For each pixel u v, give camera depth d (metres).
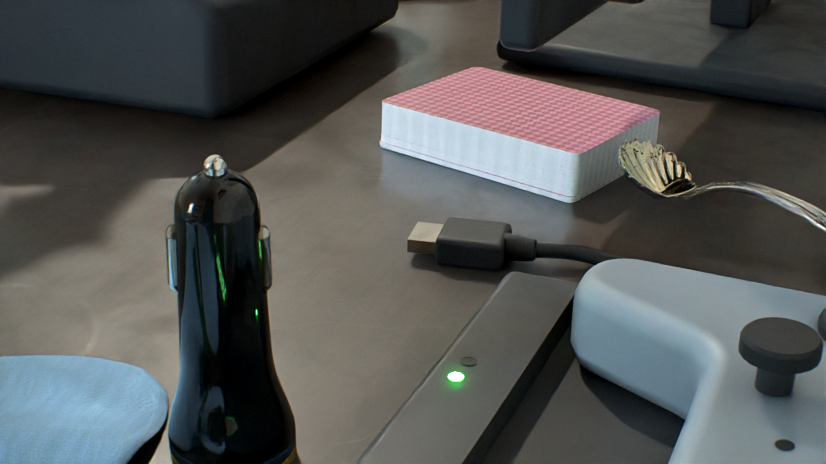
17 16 0.486
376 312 0.339
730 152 0.470
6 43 0.494
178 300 0.251
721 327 0.261
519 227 0.397
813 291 0.358
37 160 0.440
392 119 0.455
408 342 0.324
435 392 0.264
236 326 0.248
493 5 0.682
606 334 0.276
